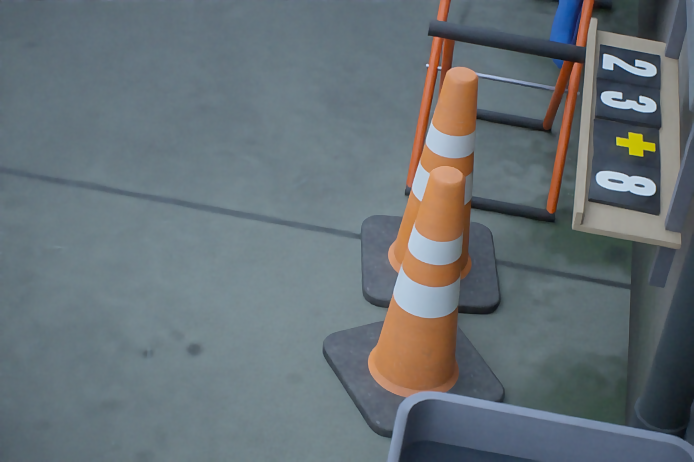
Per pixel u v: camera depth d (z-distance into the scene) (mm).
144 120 3363
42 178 3161
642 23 3834
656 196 2359
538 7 3952
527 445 1735
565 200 3298
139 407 2679
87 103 3392
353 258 3066
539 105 3583
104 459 2573
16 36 3580
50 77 3458
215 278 2973
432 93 3244
